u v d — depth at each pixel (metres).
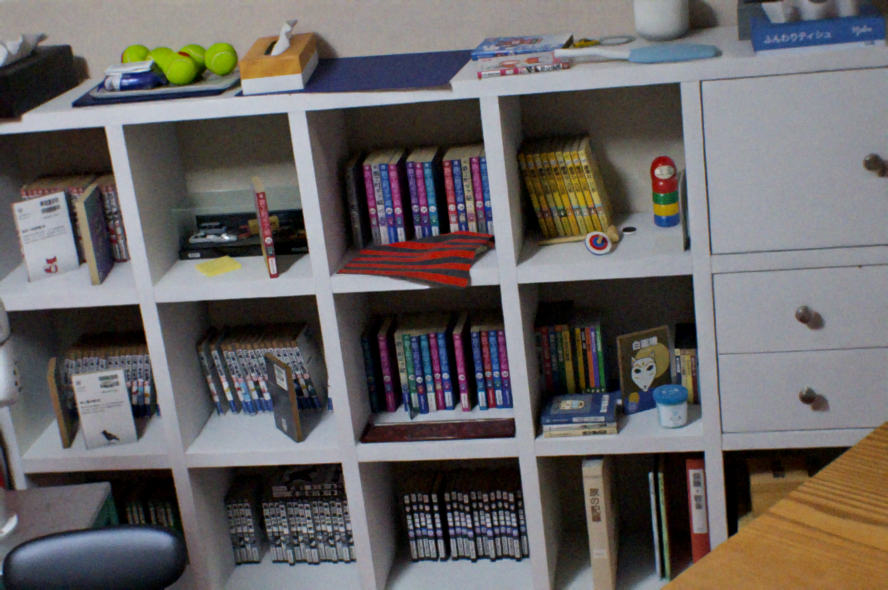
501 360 3.342
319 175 3.119
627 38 3.141
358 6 3.267
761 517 2.081
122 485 3.717
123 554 2.467
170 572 2.454
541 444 3.216
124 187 3.158
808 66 2.857
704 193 2.973
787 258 2.993
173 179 3.381
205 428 3.465
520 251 3.163
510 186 3.073
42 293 3.275
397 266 3.169
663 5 3.040
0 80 3.094
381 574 3.453
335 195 3.234
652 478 3.285
